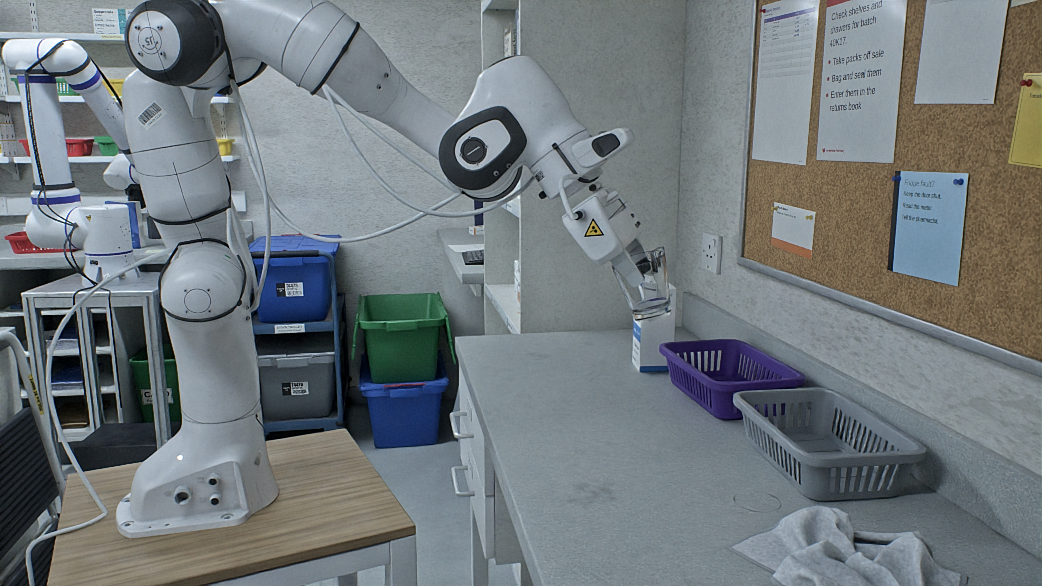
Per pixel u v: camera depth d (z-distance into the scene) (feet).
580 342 6.016
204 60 3.075
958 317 3.380
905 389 3.801
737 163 5.514
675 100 6.454
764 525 3.223
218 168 3.485
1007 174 3.086
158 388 9.196
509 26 7.703
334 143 12.482
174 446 3.639
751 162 5.227
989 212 3.185
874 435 3.736
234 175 12.313
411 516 9.502
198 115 3.386
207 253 3.380
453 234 12.313
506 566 8.409
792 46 4.648
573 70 6.257
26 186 11.819
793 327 4.833
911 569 2.783
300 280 10.855
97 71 9.169
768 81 4.951
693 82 6.236
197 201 3.404
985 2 3.155
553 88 3.112
